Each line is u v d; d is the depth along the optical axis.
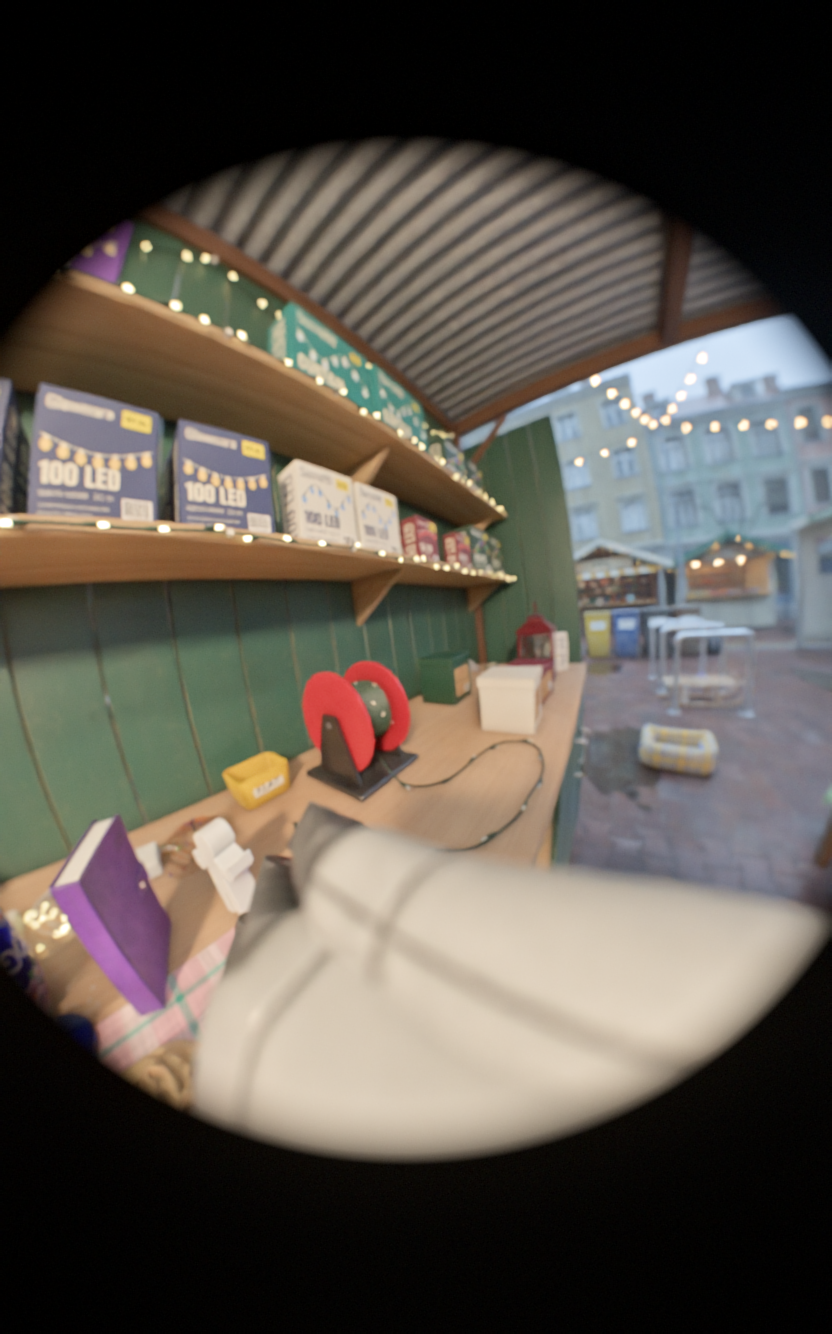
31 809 0.248
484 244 0.496
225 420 0.441
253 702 0.551
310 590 0.671
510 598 1.385
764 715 1.743
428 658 0.910
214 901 0.246
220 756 0.489
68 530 0.186
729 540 5.372
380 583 0.713
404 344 0.857
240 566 0.438
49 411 0.163
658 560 6.471
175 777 0.421
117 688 0.361
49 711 0.284
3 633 0.240
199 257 0.352
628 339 0.801
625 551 6.959
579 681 0.926
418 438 0.760
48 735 0.280
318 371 0.464
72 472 0.192
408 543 0.738
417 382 1.072
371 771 0.507
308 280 0.559
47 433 0.166
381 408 0.620
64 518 0.182
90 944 0.111
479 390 1.146
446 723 0.730
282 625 0.610
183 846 0.331
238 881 0.234
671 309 0.565
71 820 0.287
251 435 0.504
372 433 0.573
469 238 0.486
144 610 0.396
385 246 0.499
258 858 0.317
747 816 0.953
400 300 0.675
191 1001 0.139
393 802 0.424
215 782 0.477
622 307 0.657
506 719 0.620
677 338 0.677
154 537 0.252
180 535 0.272
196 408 0.390
